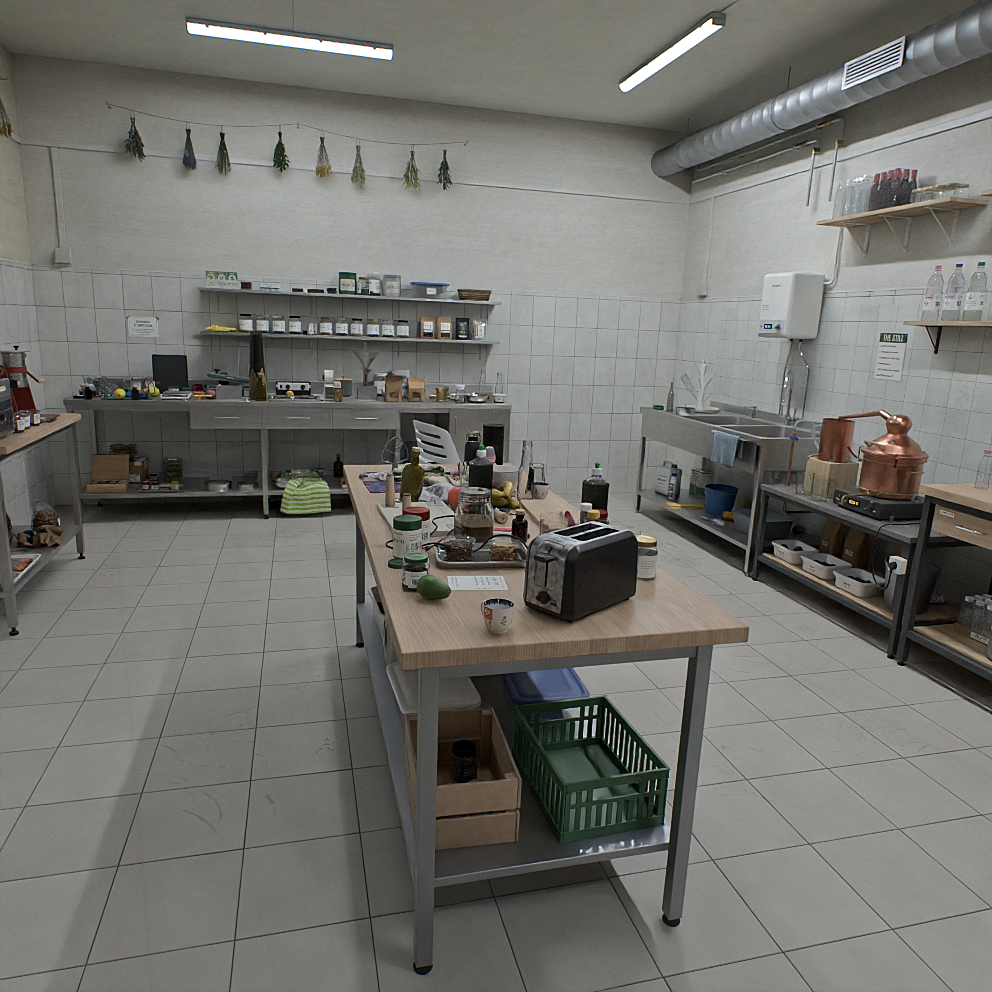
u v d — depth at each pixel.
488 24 4.231
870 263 4.467
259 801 2.338
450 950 1.811
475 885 2.023
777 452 4.570
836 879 2.100
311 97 5.545
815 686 3.258
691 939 1.872
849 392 4.656
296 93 5.513
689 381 6.566
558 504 2.764
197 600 3.955
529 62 4.813
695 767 1.808
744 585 4.538
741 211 5.746
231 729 2.737
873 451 3.789
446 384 6.292
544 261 6.283
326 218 5.765
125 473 5.472
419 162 5.845
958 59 3.478
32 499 5.247
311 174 5.666
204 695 2.975
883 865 2.163
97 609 3.784
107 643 3.403
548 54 4.658
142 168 5.371
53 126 5.175
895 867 2.157
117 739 2.644
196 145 5.425
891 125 4.288
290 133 5.564
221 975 1.717
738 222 5.788
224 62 5.045
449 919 1.905
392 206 5.869
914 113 4.127
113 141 5.286
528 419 6.574
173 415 5.811
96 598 3.927
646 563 1.940
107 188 5.344
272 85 5.461
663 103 5.563
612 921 1.919
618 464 6.903
